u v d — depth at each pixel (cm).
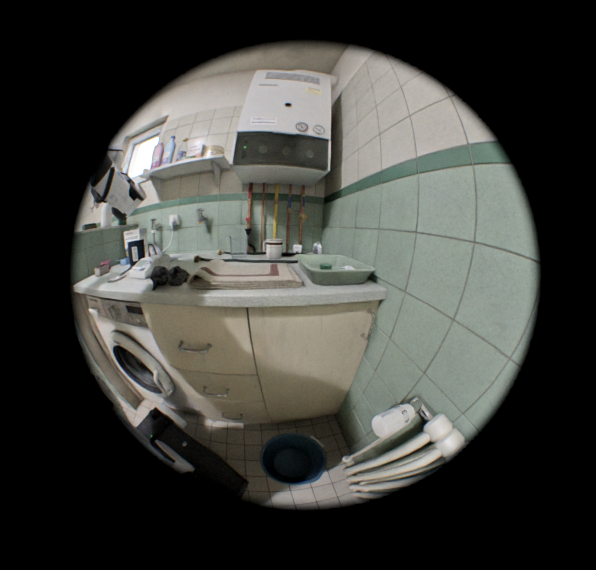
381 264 44.3
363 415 43.6
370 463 16.3
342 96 48.0
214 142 65.1
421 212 27.8
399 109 22.1
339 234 73.6
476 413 7.4
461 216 17.8
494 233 11.5
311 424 64.2
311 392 52.2
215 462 23.7
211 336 35.9
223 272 41.0
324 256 61.8
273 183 81.9
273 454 40.4
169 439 23.5
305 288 39.2
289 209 85.6
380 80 20.5
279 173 64.9
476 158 10.1
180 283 33.9
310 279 43.1
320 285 41.9
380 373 40.3
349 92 41.0
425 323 27.4
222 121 60.3
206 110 52.3
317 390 52.5
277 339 40.3
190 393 41.1
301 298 35.8
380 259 44.7
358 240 57.0
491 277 12.8
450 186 18.6
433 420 11.5
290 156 55.6
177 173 62.0
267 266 49.9
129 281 30.5
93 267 27.4
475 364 12.9
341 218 70.5
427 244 27.3
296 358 44.0
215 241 86.1
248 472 28.5
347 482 24.6
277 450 43.4
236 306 33.0
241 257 74.0
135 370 39.7
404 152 27.8
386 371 37.8
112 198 15.8
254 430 56.1
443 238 22.9
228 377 41.4
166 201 69.0
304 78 36.8
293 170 60.9
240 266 48.3
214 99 49.9
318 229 98.4
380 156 37.5
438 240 24.3
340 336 44.9
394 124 26.9
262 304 34.2
